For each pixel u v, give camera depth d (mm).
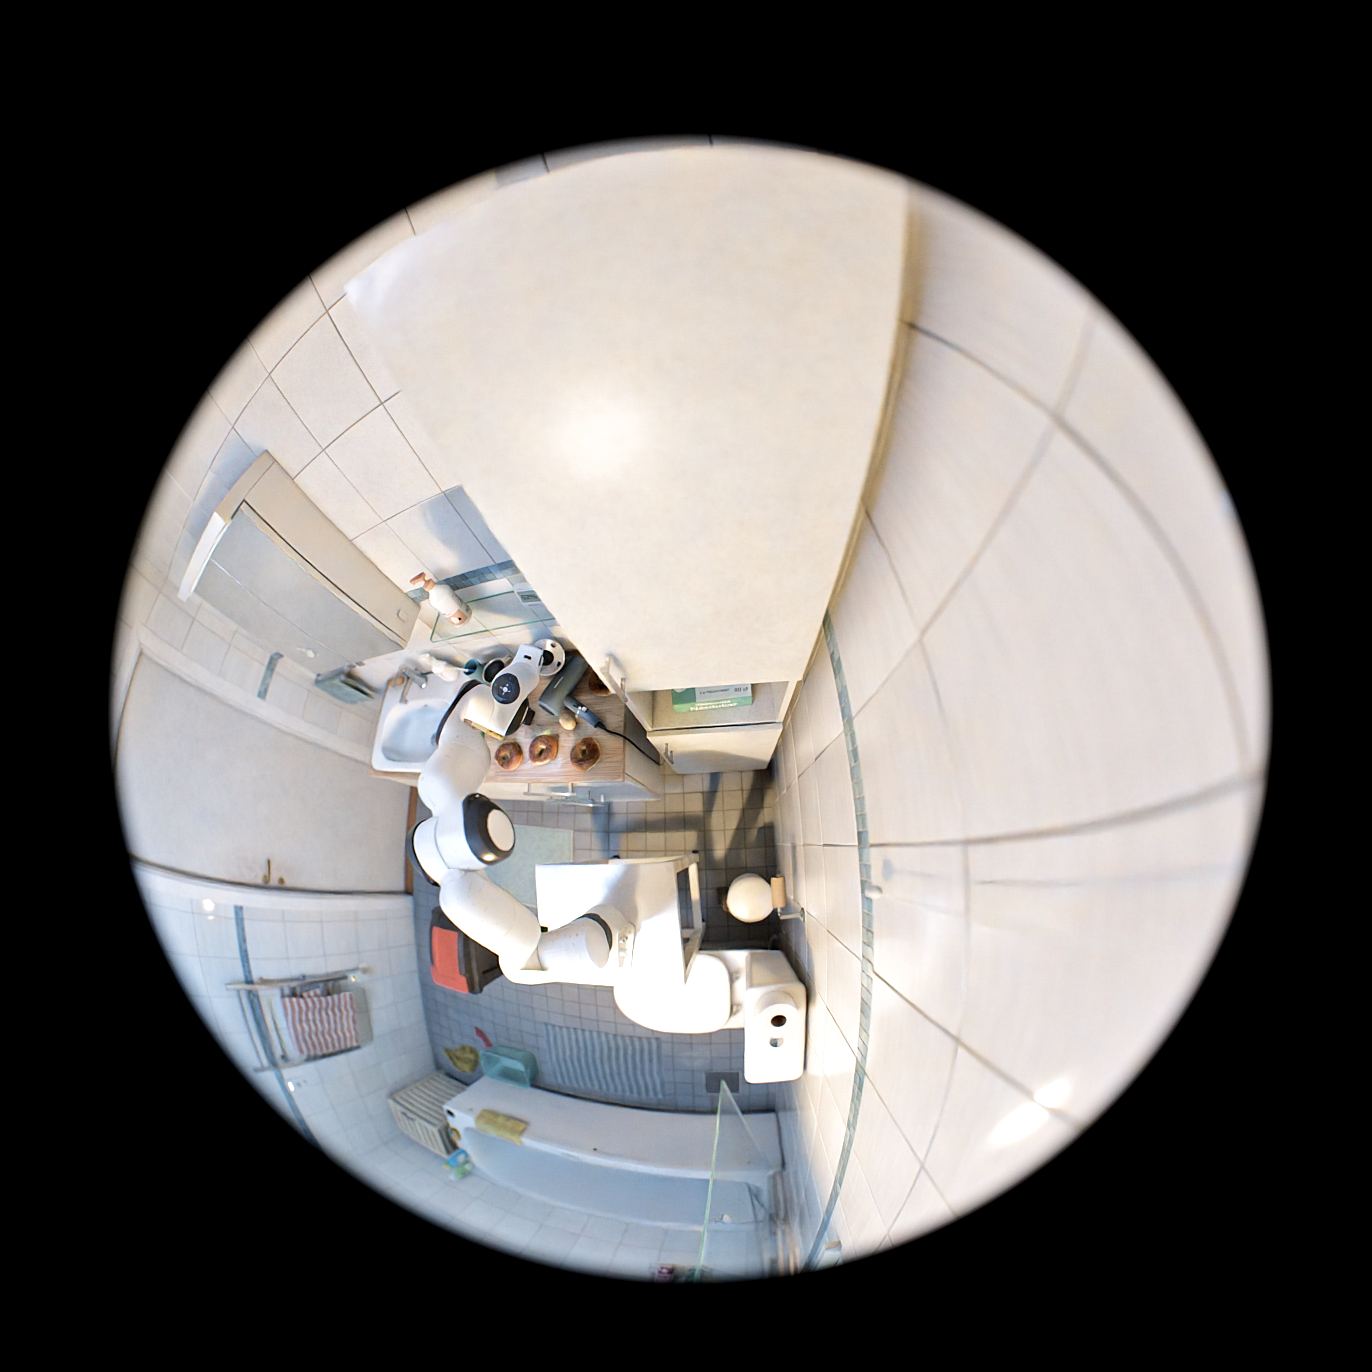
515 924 495
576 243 84
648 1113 1090
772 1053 716
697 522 354
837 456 267
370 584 686
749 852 1703
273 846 884
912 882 332
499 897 492
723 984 1105
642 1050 1341
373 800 1674
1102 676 106
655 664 653
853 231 65
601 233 79
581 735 1096
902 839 369
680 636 568
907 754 362
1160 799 63
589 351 173
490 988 1517
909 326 156
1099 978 66
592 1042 1372
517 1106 965
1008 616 182
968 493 192
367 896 1388
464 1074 1246
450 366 153
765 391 212
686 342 173
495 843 483
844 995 508
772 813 1759
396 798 1879
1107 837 95
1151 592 64
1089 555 99
